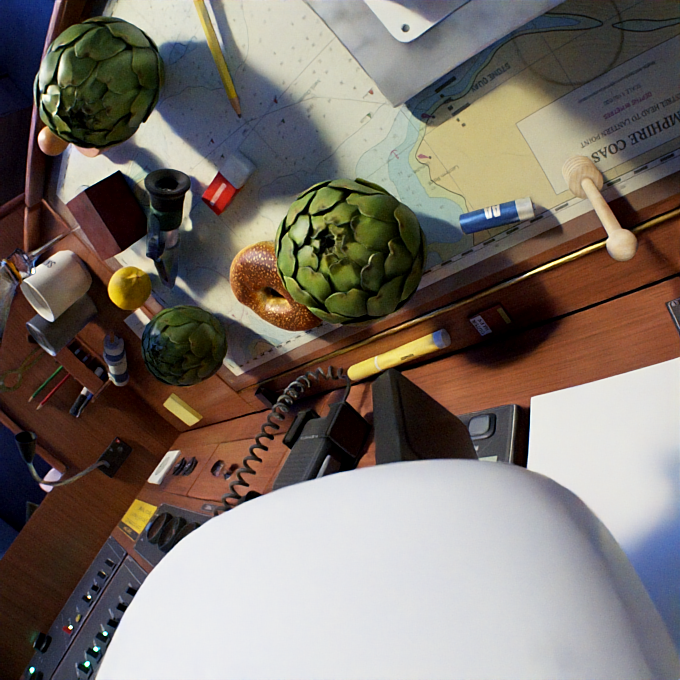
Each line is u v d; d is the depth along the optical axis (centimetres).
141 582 38.7
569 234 21.2
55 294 43.3
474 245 24.7
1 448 211.6
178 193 27.5
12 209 66.5
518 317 27.3
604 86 14.3
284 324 34.2
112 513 66.3
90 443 68.0
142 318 51.1
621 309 21.3
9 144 132.4
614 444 12.0
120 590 40.7
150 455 76.6
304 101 21.8
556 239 21.8
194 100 24.2
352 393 40.4
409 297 22.0
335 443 30.3
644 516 9.2
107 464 66.7
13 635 42.4
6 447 214.6
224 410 62.0
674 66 11.6
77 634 38.8
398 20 14.8
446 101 18.7
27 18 92.6
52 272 43.1
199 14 18.2
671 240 17.9
